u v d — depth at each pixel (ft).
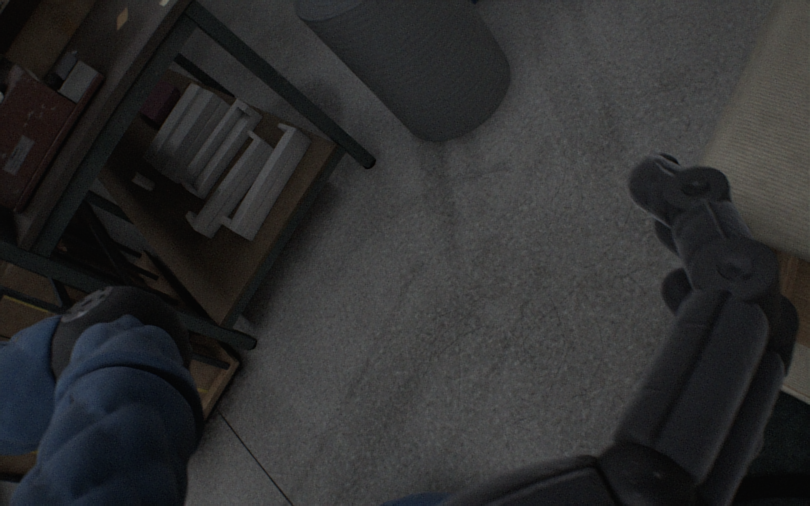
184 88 7.999
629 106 4.943
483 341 4.819
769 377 0.348
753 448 0.336
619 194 4.676
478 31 5.173
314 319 5.931
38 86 3.870
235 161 6.802
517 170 5.321
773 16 0.589
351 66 5.108
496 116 5.713
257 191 5.835
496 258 5.071
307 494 5.124
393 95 5.333
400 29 4.561
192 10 4.239
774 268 0.312
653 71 4.944
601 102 5.117
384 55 4.778
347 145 5.989
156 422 0.741
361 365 5.385
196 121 7.164
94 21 5.335
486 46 5.310
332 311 5.842
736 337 0.299
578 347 4.363
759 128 0.544
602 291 4.436
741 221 0.360
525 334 4.643
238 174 6.221
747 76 0.580
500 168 5.433
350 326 5.641
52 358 1.030
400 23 4.517
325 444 5.243
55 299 4.849
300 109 5.390
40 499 0.540
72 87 4.071
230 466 5.760
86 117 4.165
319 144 6.038
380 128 6.556
